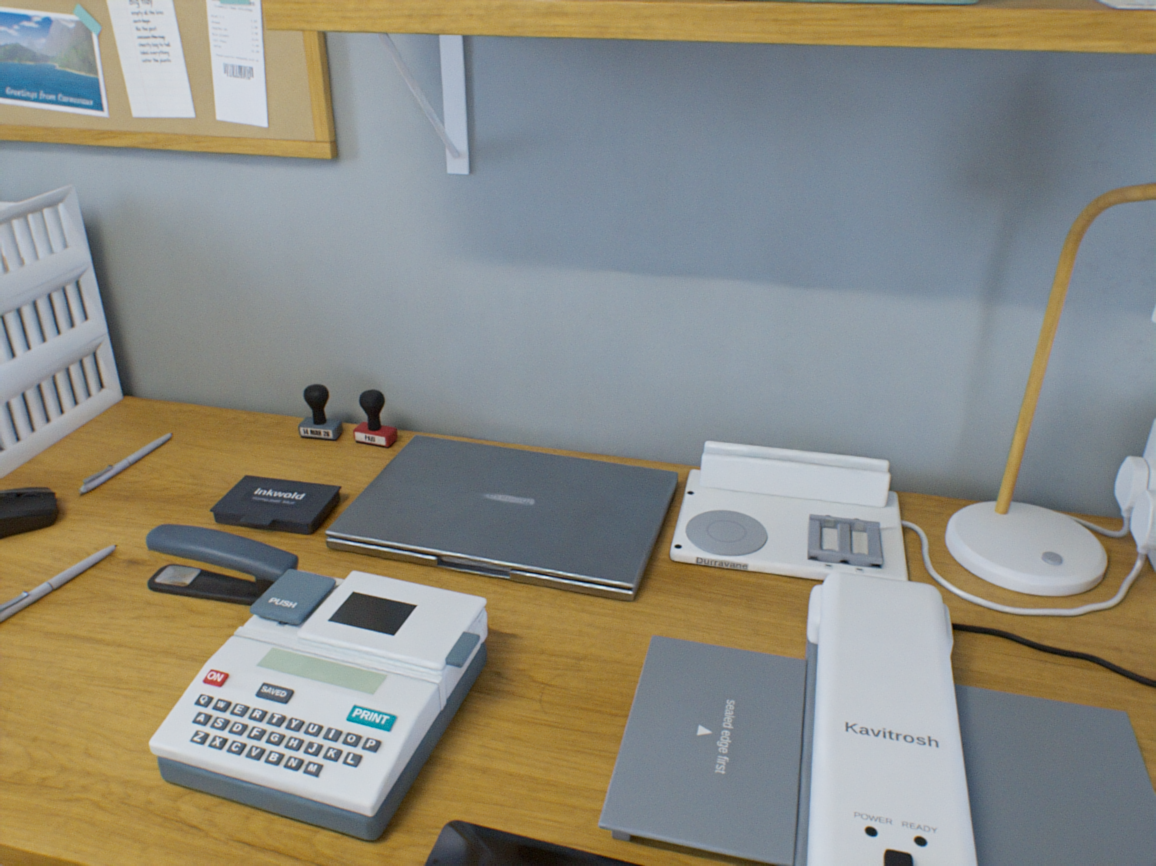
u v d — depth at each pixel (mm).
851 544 947
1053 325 887
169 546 876
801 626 862
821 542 950
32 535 989
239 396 1262
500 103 1009
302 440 1170
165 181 1148
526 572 910
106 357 1232
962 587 913
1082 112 882
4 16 1091
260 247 1156
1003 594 903
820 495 1013
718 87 949
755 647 837
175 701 779
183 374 1269
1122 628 860
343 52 1026
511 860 637
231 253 1170
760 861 623
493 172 1044
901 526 1004
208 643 842
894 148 934
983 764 690
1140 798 664
